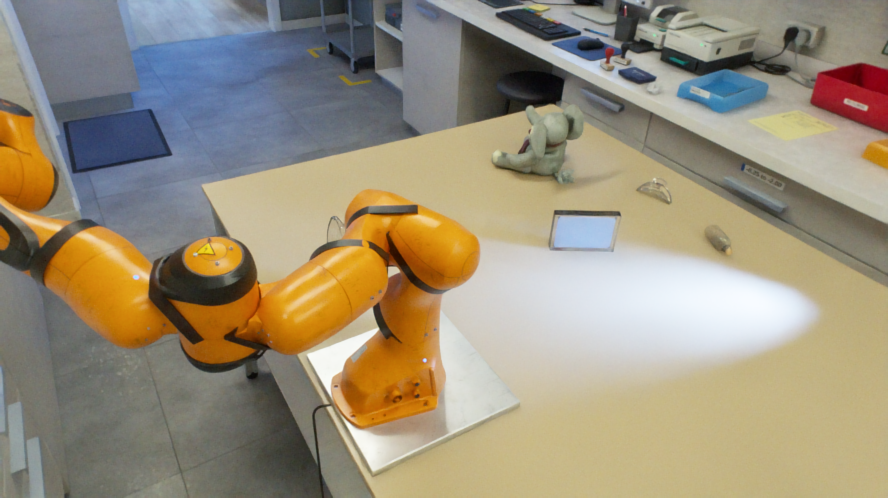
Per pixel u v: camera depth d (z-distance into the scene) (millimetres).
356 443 1121
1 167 922
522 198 1838
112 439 2067
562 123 1842
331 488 1674
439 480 1082
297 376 1984
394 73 4478
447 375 1252
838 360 1338
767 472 1114
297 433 2095
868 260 1699
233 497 1908
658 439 1163
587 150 2092
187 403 2189
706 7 2594
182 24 5526
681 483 1091
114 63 3942
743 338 1384
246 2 6124
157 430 2097
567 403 1224
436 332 1145
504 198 1836
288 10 5415
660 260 1606
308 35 5398
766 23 2401
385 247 1017
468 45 3107
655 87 2135
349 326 1383
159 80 4504
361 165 1978
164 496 1908
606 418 1198
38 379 1942
